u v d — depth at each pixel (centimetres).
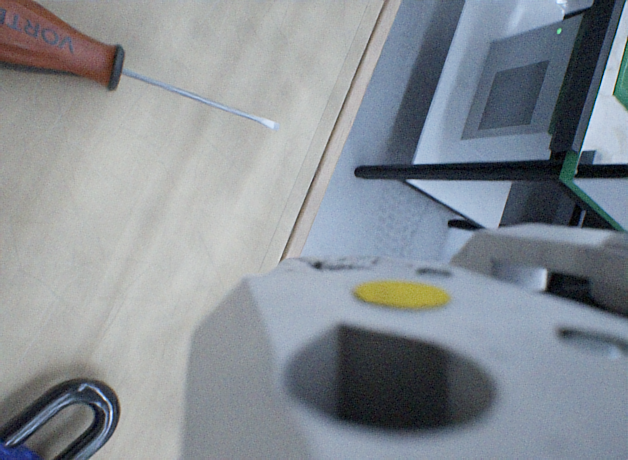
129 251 17.8
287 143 21.4
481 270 6.0
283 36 20.5
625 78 82.2
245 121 20.0
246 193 20.5
